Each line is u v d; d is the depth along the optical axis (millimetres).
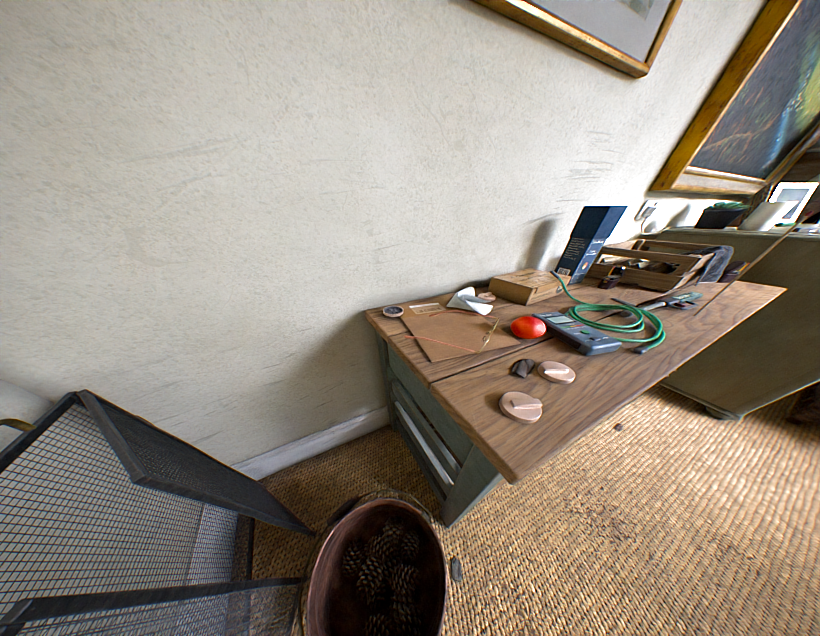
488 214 536
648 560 584
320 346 552
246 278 387
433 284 596
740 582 549
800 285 695
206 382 474
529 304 539
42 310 301
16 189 238
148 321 362
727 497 709
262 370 519
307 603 392
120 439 266
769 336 774
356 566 525
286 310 456
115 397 410
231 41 241
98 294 316
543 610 512
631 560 584
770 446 859
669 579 554
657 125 608
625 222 846
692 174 792
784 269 708
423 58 317
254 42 248
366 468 794
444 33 311
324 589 475
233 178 306
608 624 494
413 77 325
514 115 422
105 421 285
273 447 719
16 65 200
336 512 530
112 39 212
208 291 374
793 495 713
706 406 992
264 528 646
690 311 503
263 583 393
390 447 863
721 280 683
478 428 239
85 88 221
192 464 397
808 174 1151
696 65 542
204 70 245
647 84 513
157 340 384
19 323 299
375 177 381
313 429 758
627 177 687
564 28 354
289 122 297
